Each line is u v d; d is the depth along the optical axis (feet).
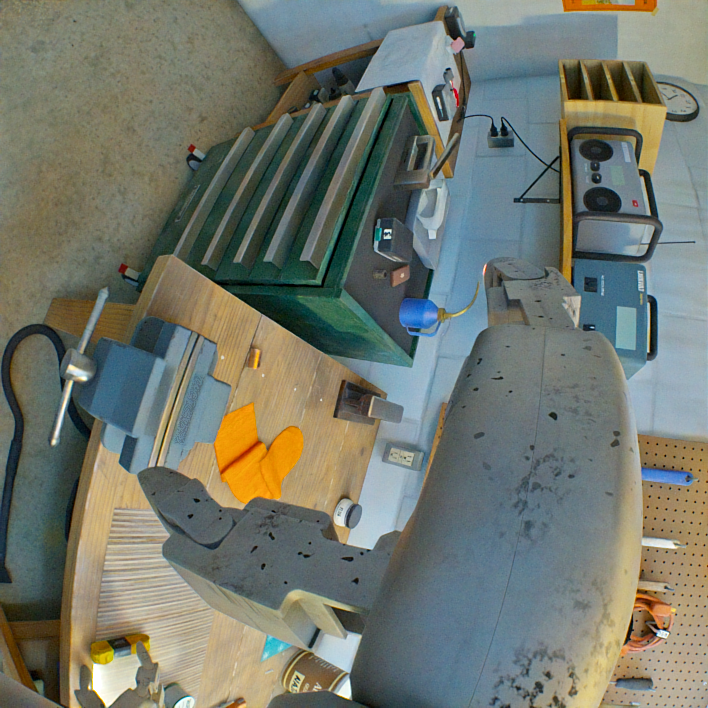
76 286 3.051
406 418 3.236
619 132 2.415
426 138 2.641
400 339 3.083
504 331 0.238
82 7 2.076
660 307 2.547
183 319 1.387
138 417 0.858
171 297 1.321
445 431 0.189
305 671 2.172
